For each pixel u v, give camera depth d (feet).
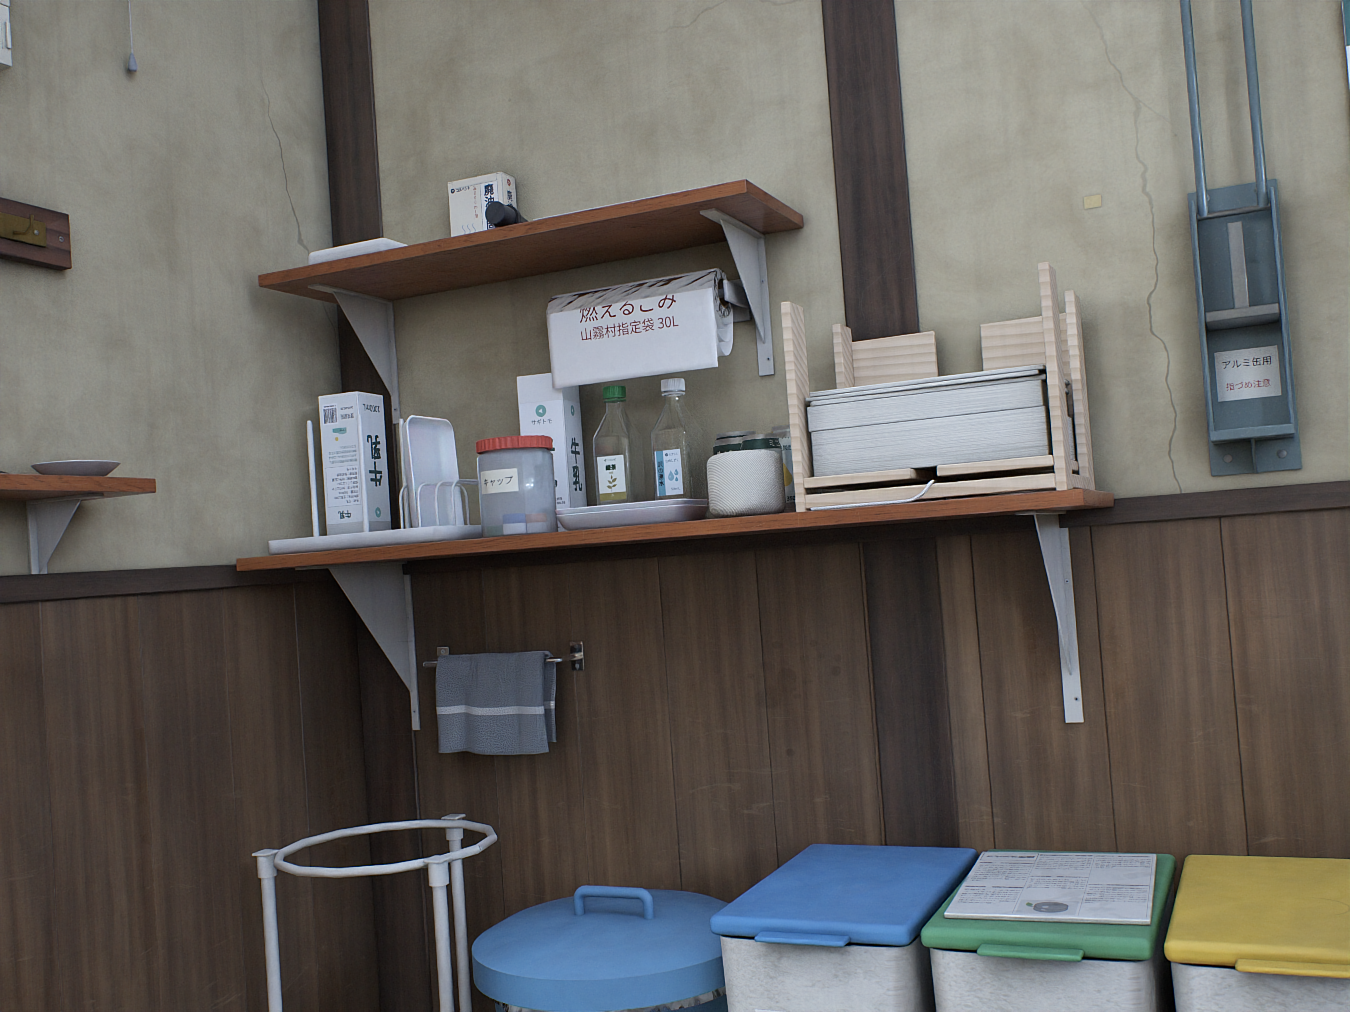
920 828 6.040
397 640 7.148
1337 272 5.344
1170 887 5.049
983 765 5.938
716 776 6.482
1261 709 5.460
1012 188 5.887
